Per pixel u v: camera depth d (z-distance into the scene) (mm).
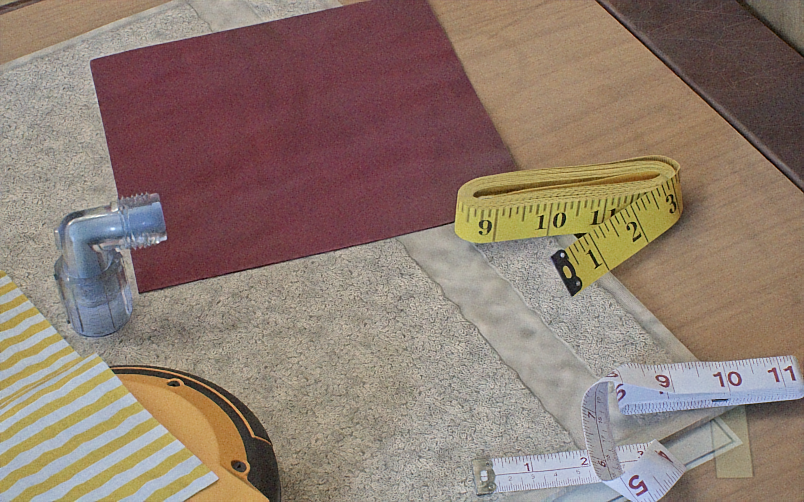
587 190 769
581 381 710
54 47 916
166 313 756
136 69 893
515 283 756
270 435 698
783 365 697
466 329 737
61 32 934
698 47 886
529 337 731
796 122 835
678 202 779
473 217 760
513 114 853
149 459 632
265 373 725
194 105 866
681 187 804
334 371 723
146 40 914
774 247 769
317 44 898
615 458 673
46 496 621
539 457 679
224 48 901
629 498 654
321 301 755
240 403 666
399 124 844
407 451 687
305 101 862
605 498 668
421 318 743
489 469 675
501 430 692
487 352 726
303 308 753
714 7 912
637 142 831
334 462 685
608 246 758
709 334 731
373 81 871
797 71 866
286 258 776
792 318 735
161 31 919
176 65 893
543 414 697
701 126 837
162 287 767
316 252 777
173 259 780
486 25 912
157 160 835
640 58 882
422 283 760
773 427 690
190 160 833
